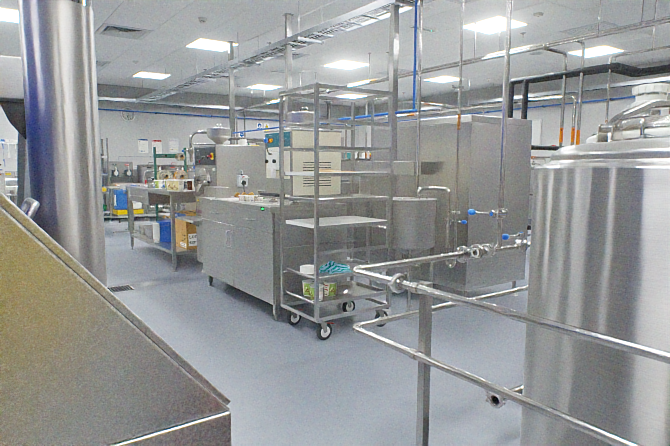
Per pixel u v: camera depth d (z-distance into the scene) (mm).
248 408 2423
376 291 3720
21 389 203
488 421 2306
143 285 4914
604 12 5647
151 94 9782
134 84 10737
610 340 1087
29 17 1071
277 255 3723
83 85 1126
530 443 1545
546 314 1436
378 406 2447
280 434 2188
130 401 229
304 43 5665
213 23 6137
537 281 1500
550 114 9838
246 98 12608
